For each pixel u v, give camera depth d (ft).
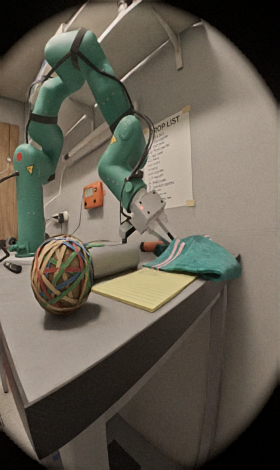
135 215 1.309
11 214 6.876
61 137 2.093
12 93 6.356
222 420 1.709
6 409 3.389
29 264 1.582
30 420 0.238
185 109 1.886
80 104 2.990
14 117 6.826
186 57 1.812
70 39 1.329
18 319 0.522
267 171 1.361
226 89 1.543
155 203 1.324
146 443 2.240
